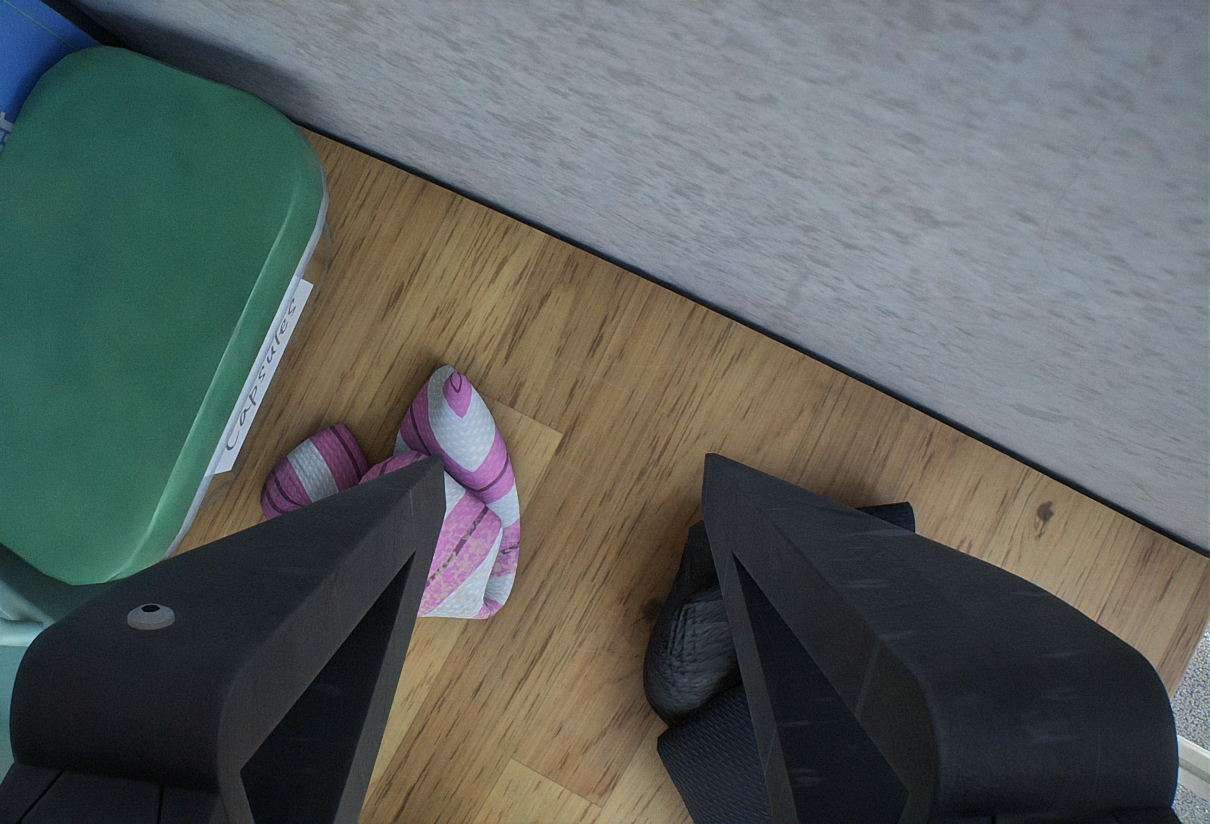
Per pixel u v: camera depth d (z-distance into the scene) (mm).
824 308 276
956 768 59
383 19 219
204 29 326
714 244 273
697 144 196
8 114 366
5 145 352
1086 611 308
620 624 360
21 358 341
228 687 73
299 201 318
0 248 349
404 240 402
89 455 328
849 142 153
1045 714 59
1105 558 308
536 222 389
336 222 411
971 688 62
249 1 260
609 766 355
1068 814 58
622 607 360
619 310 373
